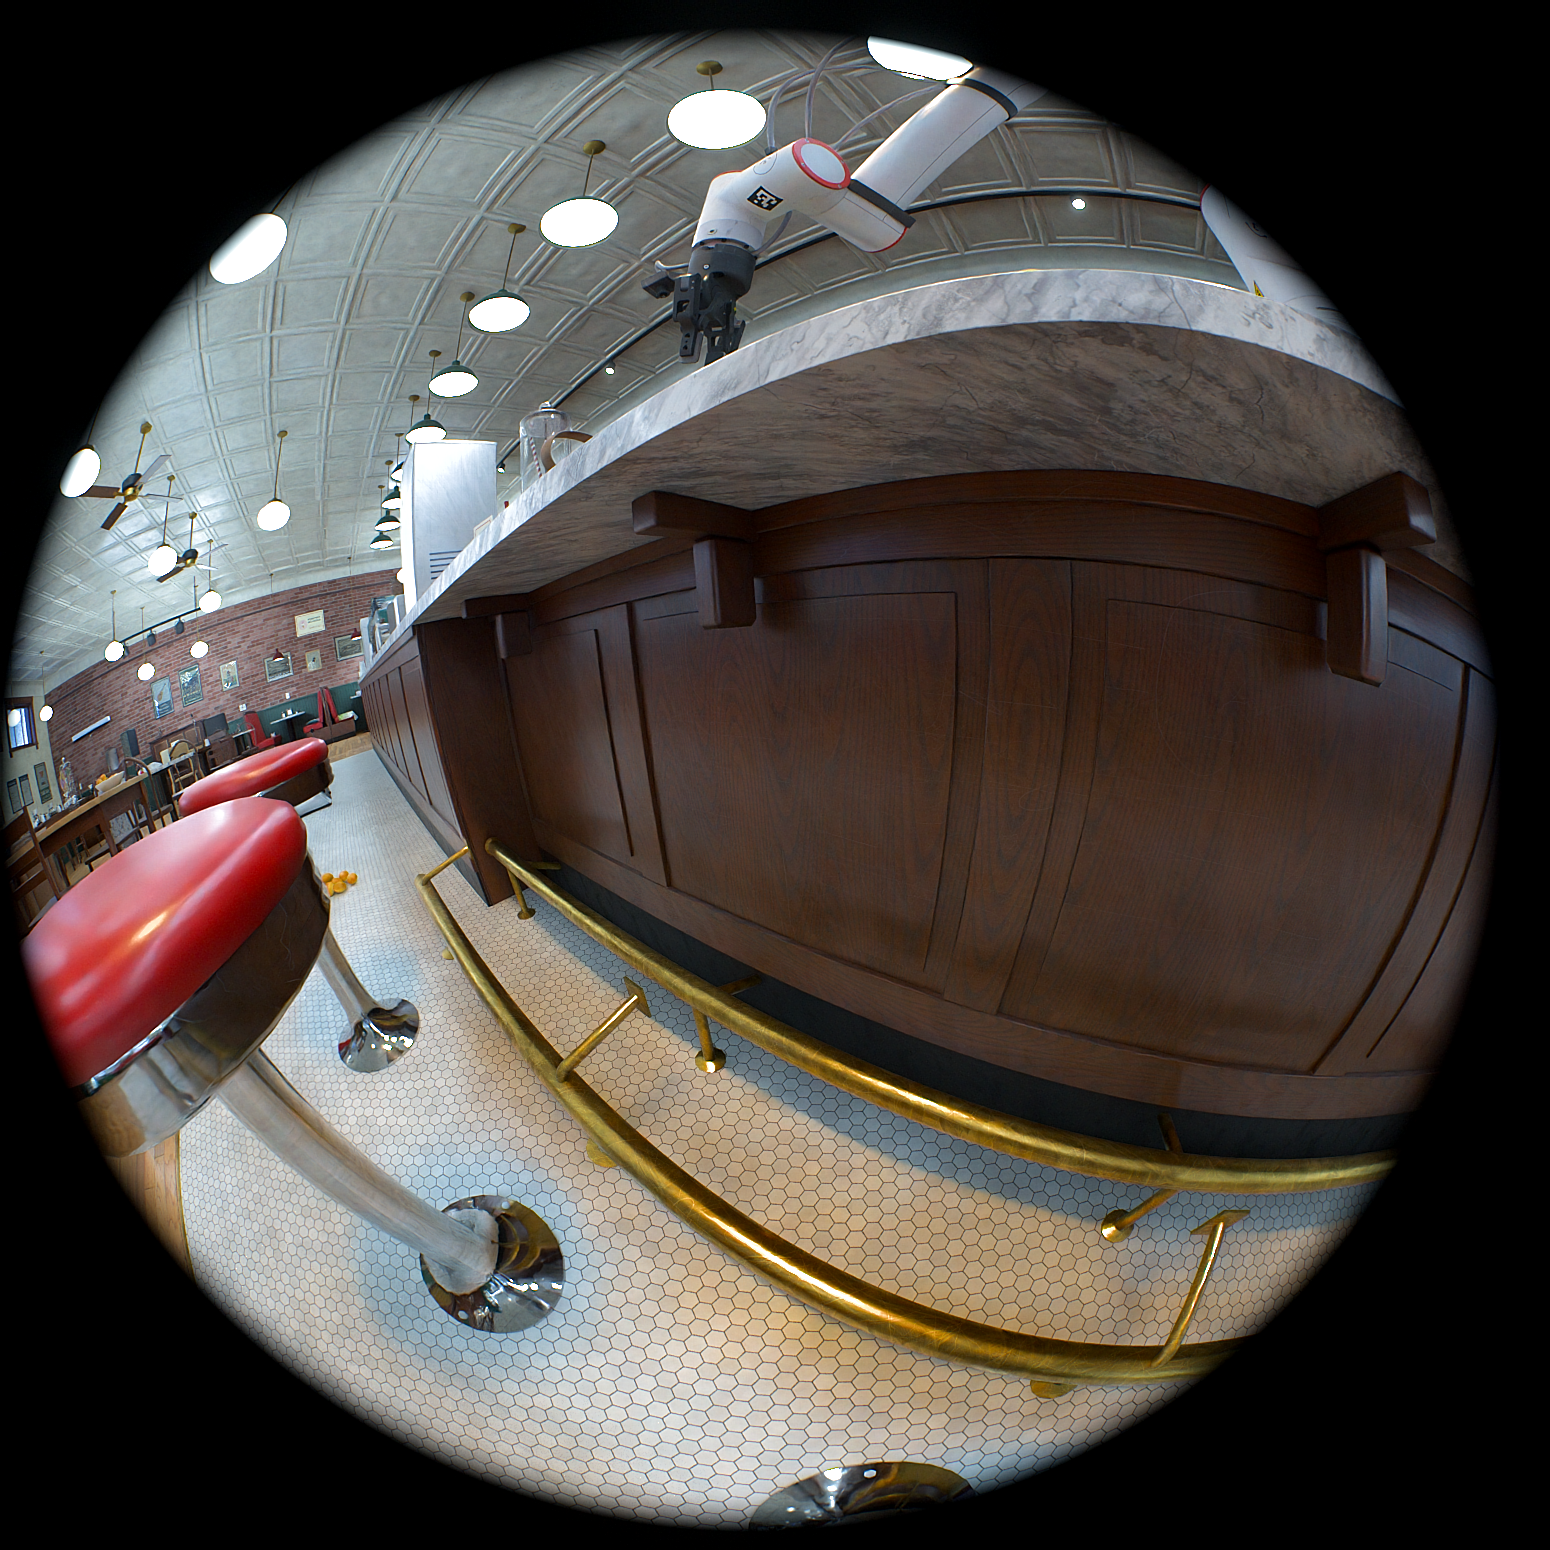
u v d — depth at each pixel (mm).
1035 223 738
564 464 321
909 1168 469
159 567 1026
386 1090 546
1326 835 175
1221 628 228
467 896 1272
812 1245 373
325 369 1250
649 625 682
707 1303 290
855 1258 344
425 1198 362
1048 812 390
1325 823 175
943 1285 274
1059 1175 377
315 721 5616
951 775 457
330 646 6109
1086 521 280
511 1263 284
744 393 201
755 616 518
